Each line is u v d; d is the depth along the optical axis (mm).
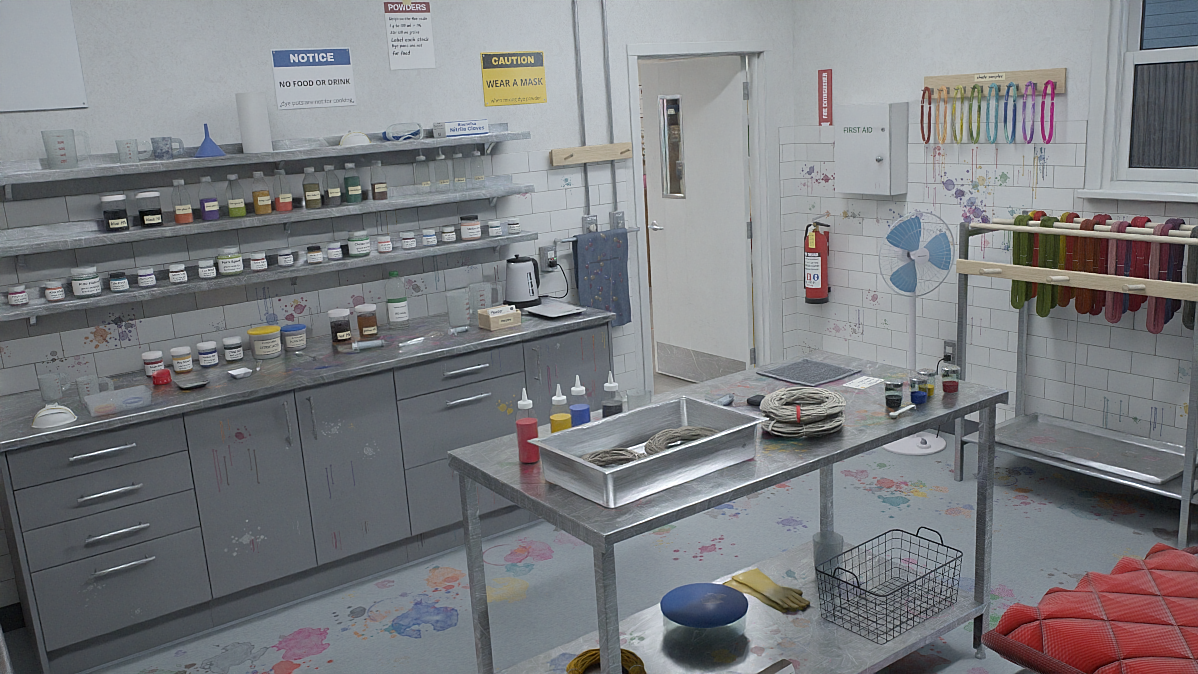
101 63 3736
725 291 6128
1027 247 4477
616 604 2312
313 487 3824
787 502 4578
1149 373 4399
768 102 5661
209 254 4057
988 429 3071
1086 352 4617
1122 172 4373
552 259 4951
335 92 4252
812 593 3338
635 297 5348
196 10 3895
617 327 5302
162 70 3859
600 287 5097
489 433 4239
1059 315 4693
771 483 2505
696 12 5291
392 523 4041
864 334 5672
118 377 3887
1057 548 3977
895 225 4854
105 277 3850
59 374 3810
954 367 3036
